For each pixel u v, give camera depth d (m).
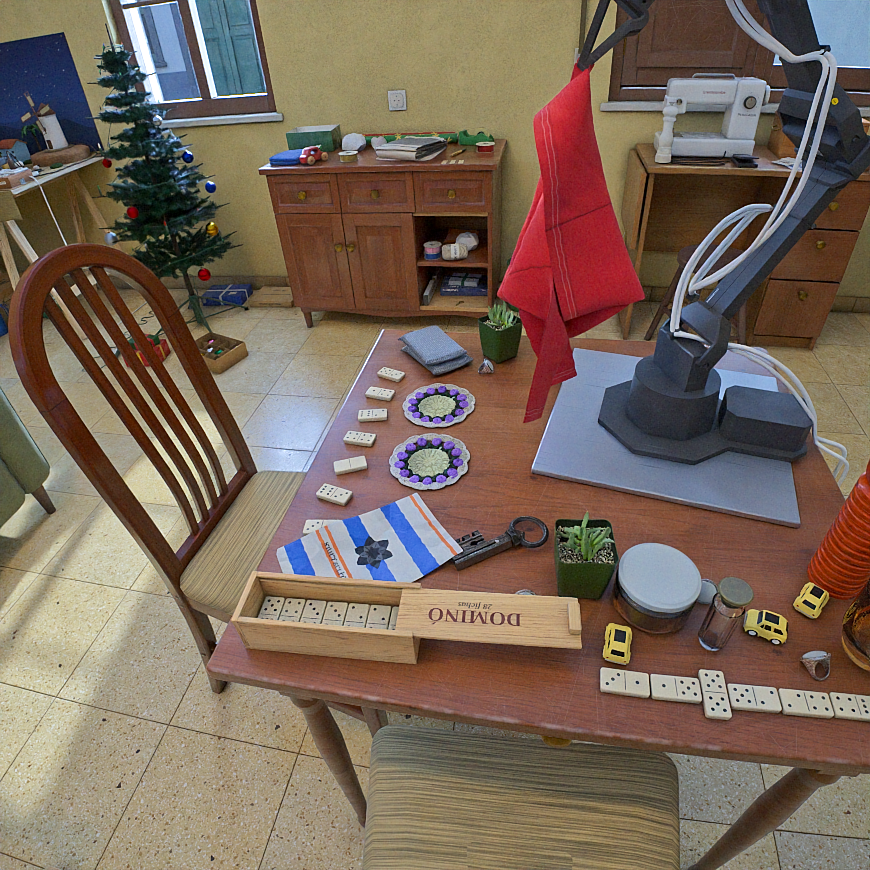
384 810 0.692
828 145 0.594
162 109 2.265
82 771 1.168
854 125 0.566
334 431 0.891
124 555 1.664
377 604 0.612
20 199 3.089
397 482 0.790
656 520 0.707
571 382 0.944
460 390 0.953
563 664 0.563
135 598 1.537
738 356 1.000
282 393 2.316
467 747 0.750
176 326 1.001
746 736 0.492
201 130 2.666
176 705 1.286
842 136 0.571
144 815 1.097
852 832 0.992
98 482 0.850
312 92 2.470
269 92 2.546
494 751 0.743
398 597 0.598
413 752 0.747
